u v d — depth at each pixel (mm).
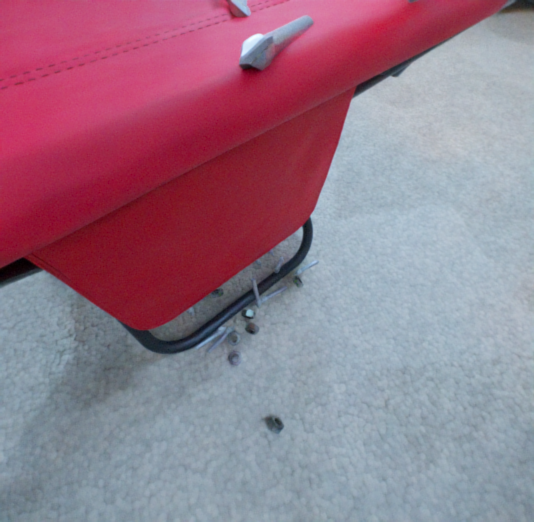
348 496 275
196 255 223
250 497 272
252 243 280
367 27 84
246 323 360
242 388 321
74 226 59
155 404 310
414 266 411
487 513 273
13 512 262
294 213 300
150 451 288
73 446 289
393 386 327
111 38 97
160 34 99
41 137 55
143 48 90
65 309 362
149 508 266
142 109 59
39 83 77
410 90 657
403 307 378
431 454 295
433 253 424
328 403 316
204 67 72
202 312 366
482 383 332
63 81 76
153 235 165
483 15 118
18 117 63
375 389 325
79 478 276
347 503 273
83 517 262
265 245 307
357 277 399
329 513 268
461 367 340
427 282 398
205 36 92
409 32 92
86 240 136
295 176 238
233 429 300
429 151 546
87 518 262
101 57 89
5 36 100
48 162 51
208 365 333
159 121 59
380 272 404
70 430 296
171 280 224
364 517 268
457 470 289
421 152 544
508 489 282
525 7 941
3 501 266
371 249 424
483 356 348
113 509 265
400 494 278
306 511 269
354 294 385
